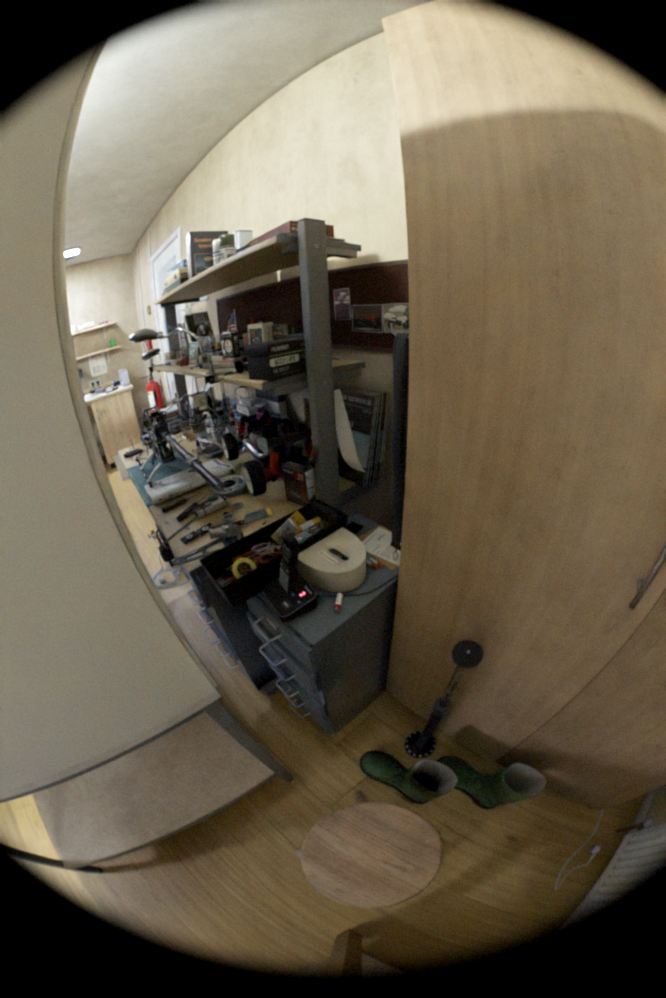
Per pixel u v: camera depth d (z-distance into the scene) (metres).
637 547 0.324
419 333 0.475
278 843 0.563
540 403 0.380
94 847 0.272
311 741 0.938
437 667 0.766
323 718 0.820
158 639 0.303
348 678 0.817
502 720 0.642
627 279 0.226
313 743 0.931
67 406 0.185
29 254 0.115
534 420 0.395
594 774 0.440
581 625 0.422
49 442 0.181
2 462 0.154
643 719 0.335
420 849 0.345
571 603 0.430
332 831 0.402
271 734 0.958
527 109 0.169
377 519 1.317
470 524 0.542
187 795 0.560
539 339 0.346
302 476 0.935
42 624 0.198
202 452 1.341
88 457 0.210
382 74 0.433
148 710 0.311
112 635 0.259
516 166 0.241
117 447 3.034
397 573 0.803
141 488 1.128
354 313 0.986
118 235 2.048
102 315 2.859
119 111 0.460
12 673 0.169
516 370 0.387
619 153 0.134
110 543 0.242
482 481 0.495
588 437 0.344
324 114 0.647
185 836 0.523
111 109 0.419
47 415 0.174
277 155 0.874
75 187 0.916
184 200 1.504
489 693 0.647
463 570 0.589
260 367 0.736
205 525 0.904
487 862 0.428
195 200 1.410
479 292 0.376
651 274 0.200
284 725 0.996
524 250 0.303
